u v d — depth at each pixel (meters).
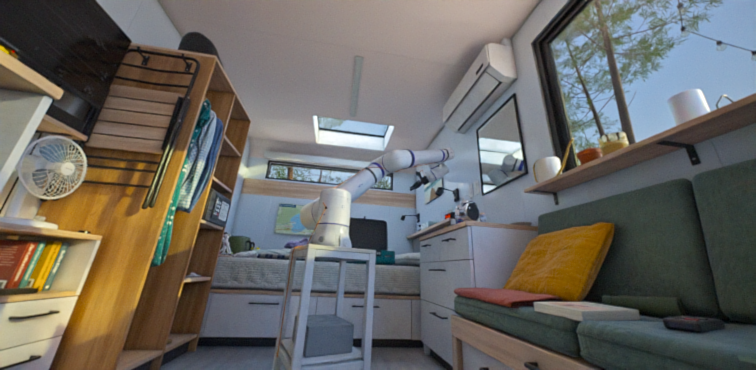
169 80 1.396
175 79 1.404
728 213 0.648
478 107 2.095
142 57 1.413
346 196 1.227
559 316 0.601
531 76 1.559
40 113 0.605
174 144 1.253
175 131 1.250
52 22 0.967
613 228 0.885
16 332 0.821
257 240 3.171
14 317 0.799
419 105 2.567
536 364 0.621
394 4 1.611
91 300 1.037
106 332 1.013
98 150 1.222
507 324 0.751
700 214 0.705
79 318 1.013
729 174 0.666
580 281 0.793
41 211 1.106
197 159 1.431
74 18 1.040
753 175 0.625
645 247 0.799
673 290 0.709
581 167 1.023
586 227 0.947
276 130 3.174
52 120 0.983
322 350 0.951
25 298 0.836
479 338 0.871
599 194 1.079
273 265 1.858
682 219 0.735
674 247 0.733
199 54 1.478
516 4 1.575
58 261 0.999
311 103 2.620
